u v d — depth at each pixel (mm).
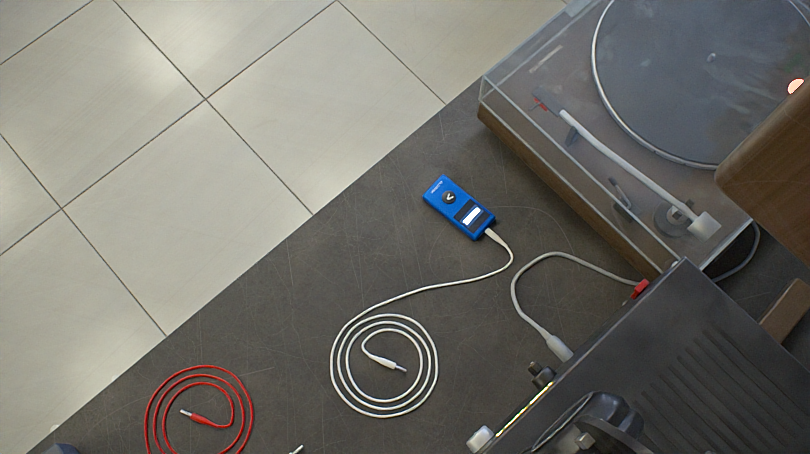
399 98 1951
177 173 1890
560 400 678
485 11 2031
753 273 929
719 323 699
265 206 1862
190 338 907
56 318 1778
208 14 2032
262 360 899
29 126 1932
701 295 707
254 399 885
